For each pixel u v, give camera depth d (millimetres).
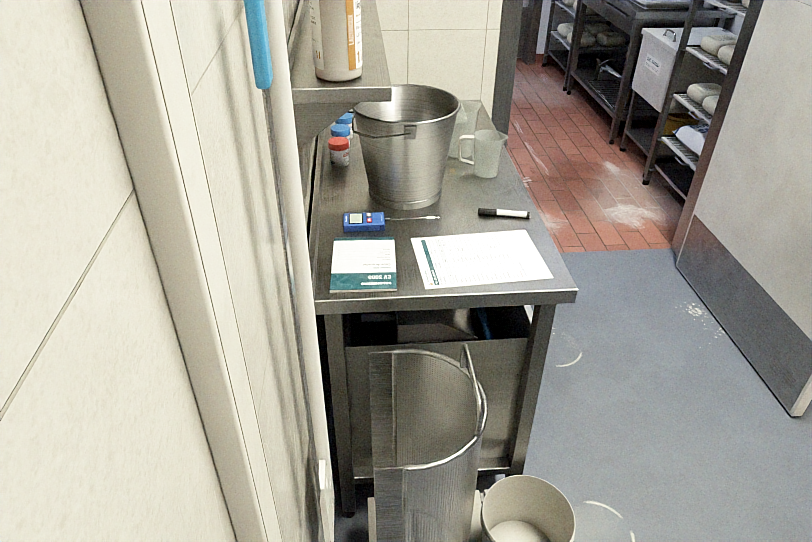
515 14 2191
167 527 394
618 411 2199
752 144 2327
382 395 1381
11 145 235
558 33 5241
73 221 283
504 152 1918
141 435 356
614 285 2818
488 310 2084
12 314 231
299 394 1179
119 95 326
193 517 452
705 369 2377
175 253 387
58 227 269
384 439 1474
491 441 1743
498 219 1582
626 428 2136
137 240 362
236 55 691
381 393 1377
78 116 292
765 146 2254
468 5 2162
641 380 2326
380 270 1377
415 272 1386
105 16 302
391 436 1470
